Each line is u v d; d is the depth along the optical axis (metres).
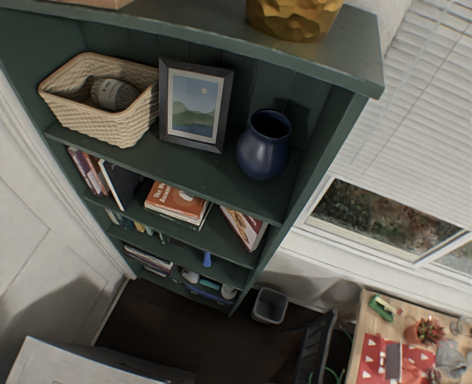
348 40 0.317
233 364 1.604
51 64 0.597
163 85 0.569
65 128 0.667
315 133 0.570
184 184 0.607
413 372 0.990
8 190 0.710
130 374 0.760
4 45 0.461
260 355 1.651
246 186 0.622
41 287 0.984
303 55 0.274
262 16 0.276
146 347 1.602
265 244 0.868
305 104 0.603
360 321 1.132
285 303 1.622
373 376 0.993
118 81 0.665
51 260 0.996
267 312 1.818
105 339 1.591
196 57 0.604
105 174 0.736
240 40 0.279
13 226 0.766
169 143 0.671
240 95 0.649
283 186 0.634
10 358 0.881
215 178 0.626
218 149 0.657
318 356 0.969
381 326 1.123
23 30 0.487
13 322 0.851
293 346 1.701
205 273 1.129
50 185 0.854
